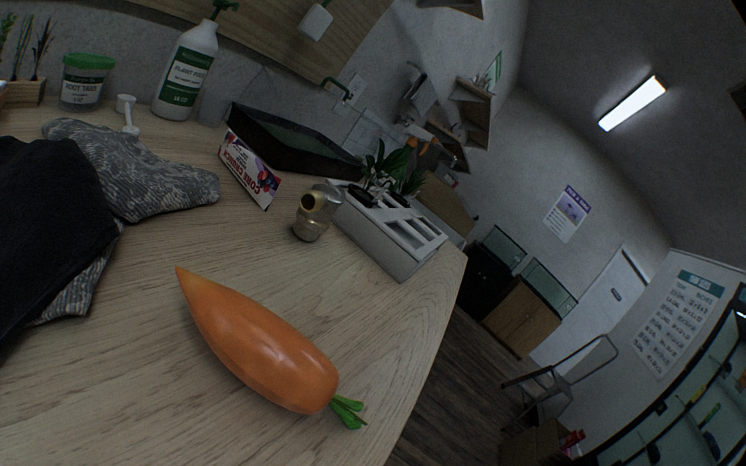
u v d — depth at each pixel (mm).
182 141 281
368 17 519
